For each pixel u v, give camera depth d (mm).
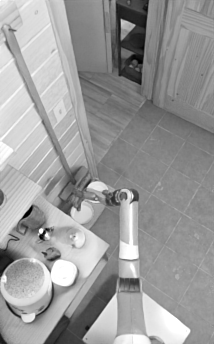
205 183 2329
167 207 2270
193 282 2032
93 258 1301
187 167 2396
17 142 1159
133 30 2529
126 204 1109
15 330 1198
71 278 1139
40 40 956
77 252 1316
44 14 905
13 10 767
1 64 865
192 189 2316
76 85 1290
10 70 912
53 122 1321
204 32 1731
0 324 1211
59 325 1606
